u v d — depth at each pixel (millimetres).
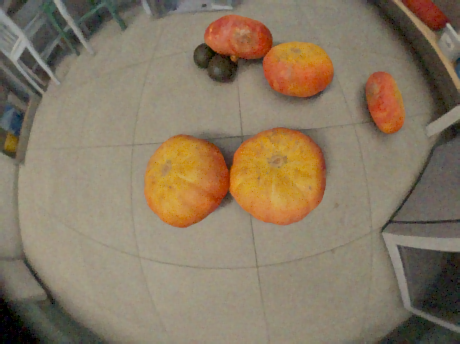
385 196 334
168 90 434
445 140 405
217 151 288
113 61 492
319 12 632
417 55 621
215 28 335
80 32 370
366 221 311
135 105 413
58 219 216
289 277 263
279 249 293
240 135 391
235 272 267
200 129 393
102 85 444
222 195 258
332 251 286
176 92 432
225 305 223
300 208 222
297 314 209
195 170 237
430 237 127
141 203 313
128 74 460
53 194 250
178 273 252
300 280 258
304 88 339
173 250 276
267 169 257
